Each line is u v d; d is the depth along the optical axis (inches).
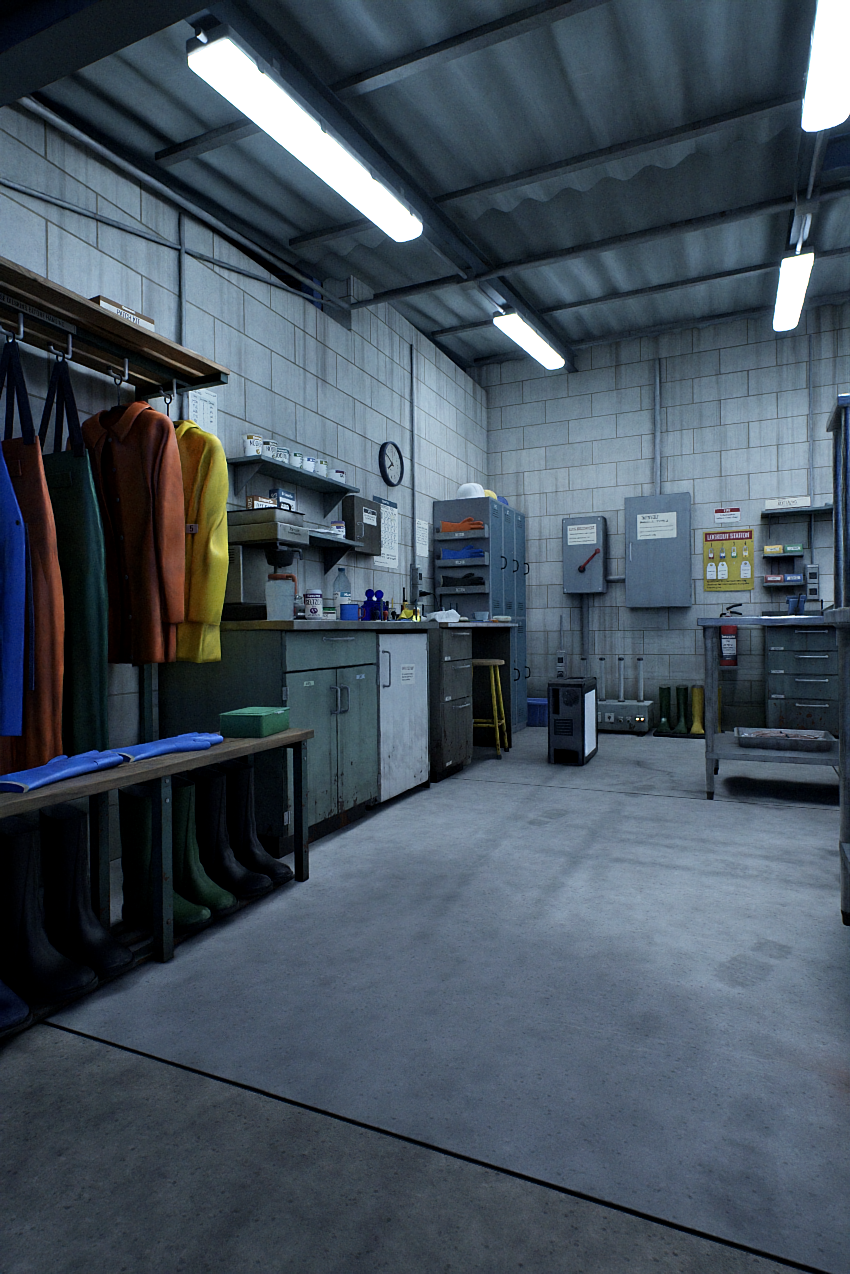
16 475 74.50
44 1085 51.08
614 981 65.12
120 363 95.26
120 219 103.48
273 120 85.70
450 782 150.45
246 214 131.63
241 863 90.99
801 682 187.15
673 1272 35.71
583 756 165.12
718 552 218.91
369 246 147.75
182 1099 49.37
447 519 204.22
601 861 98.55
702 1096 49.06
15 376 75.88
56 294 75.67
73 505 79.88
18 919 63.05
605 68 97.74
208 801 86.22
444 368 215.29
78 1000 62.86
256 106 82.88
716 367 219.09
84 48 68.54
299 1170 42.75
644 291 181.50
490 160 119.62
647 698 228.48
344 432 161.01
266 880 84.82
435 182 123.81
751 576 215.11
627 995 62.62
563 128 110.34
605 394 233.23
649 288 180.98
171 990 64.42
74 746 79.57
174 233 113.31
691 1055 53.76
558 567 240.25
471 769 164.11
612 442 232.42
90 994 63.88
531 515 244.02
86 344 88.86
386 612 162.68
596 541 228.15
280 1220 39.14
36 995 60.65
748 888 87.78
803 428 209.33
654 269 169.85
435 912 81.47
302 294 144.74
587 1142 44.80
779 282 157.33
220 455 93.19
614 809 126.59
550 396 240.91
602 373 233.58
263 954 71.38
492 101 102.46
